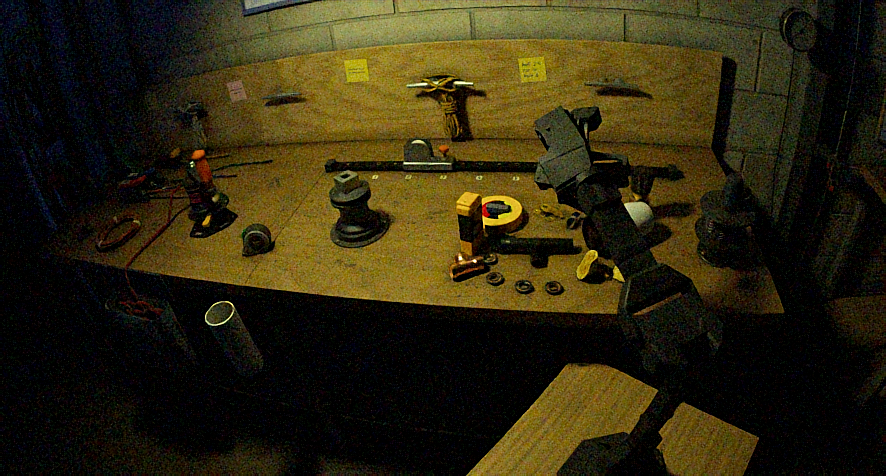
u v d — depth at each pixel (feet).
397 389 5.063
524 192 4.009
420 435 5.380
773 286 2.768
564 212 3.726
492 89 4.536
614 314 2.833
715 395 3.380
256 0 4.376
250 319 3.777
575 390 3.003
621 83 4.115
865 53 3.254
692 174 4.004
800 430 4.366
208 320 3.444
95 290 6.515
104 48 5.040
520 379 4.449
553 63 4.248
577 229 3.538
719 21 3.689
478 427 4.578
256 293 3.410
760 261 2.986
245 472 4.962
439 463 5.042
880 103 3.489
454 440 5.285
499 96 4.567
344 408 4.892
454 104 4.547
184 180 4.129
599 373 3.085
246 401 5.895
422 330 5.748
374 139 5.133
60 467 4.544
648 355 1.509
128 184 4.609
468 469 4.944
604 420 2.776
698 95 4.082
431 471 4.962
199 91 5.123
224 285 3.451
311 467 5.056
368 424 5.556
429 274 3.307
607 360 5.055
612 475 2.130
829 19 2.962
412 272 3.341
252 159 5.167
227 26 4.666
